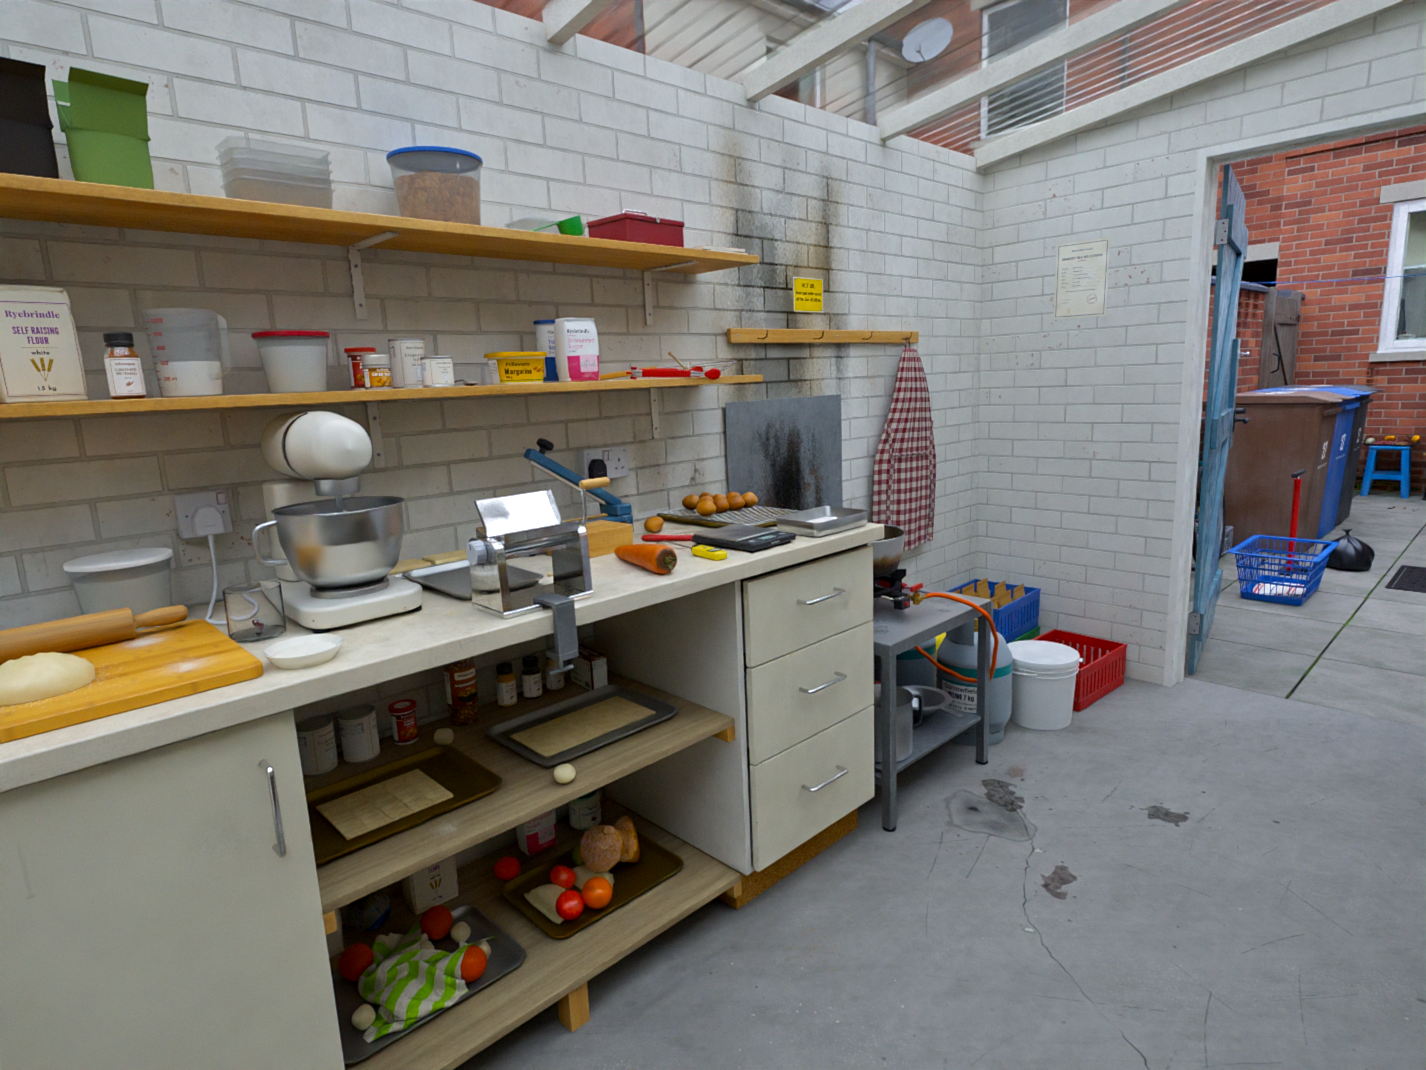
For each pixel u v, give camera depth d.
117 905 1.033
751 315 2.563
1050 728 2.894
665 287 2.309
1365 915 1.886
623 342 2.226
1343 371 7.545
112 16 1.402
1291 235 7.665
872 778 2.235
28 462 1.384
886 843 2.247
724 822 1.958
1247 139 2.774
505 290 1.964
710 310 2.439
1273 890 1.986
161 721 1.026
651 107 2.210
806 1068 1.532
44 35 1.344
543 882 1.940
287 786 1.161
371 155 1.718
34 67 1.223
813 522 1.959
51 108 1.359
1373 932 1.830
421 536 1.881
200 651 1.223
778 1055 1.564
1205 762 2.624
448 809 1.490
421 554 1.885
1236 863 2.096
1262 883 2.013
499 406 1.985
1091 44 2.402
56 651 1.227
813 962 1.806
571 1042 1.616
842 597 2.051
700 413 2.454
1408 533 5.761
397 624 1.391
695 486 2.470
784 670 1.919
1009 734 2.880
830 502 2.925
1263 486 5.311
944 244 3.296
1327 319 7.569
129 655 1.219
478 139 1.878
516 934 1.763
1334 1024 1.585
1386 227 7.175
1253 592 4.409
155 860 1.057
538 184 1.997
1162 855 2.142
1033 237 3.341
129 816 1.031
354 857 1.374
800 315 2.726
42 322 1.275
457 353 1.896
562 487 2.136
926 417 3.189
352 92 1.680
